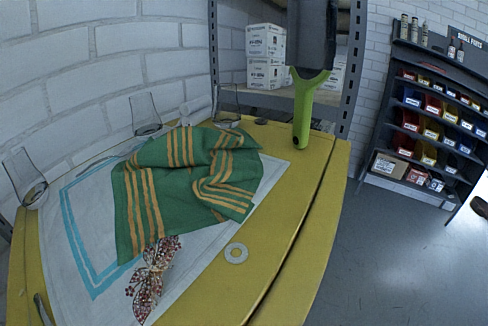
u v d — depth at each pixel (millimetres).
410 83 970
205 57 483
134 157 228
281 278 124
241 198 187
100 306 75
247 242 151
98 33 202
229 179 206
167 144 236
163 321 83
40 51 112
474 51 432
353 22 256
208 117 443
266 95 461
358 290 738
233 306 101
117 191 186
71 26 145
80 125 244
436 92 799
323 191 216
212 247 144
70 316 53
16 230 88
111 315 72
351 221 1203
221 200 180
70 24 140
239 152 291
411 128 959
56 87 172
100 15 184
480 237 654
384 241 1000
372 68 1115
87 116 253
